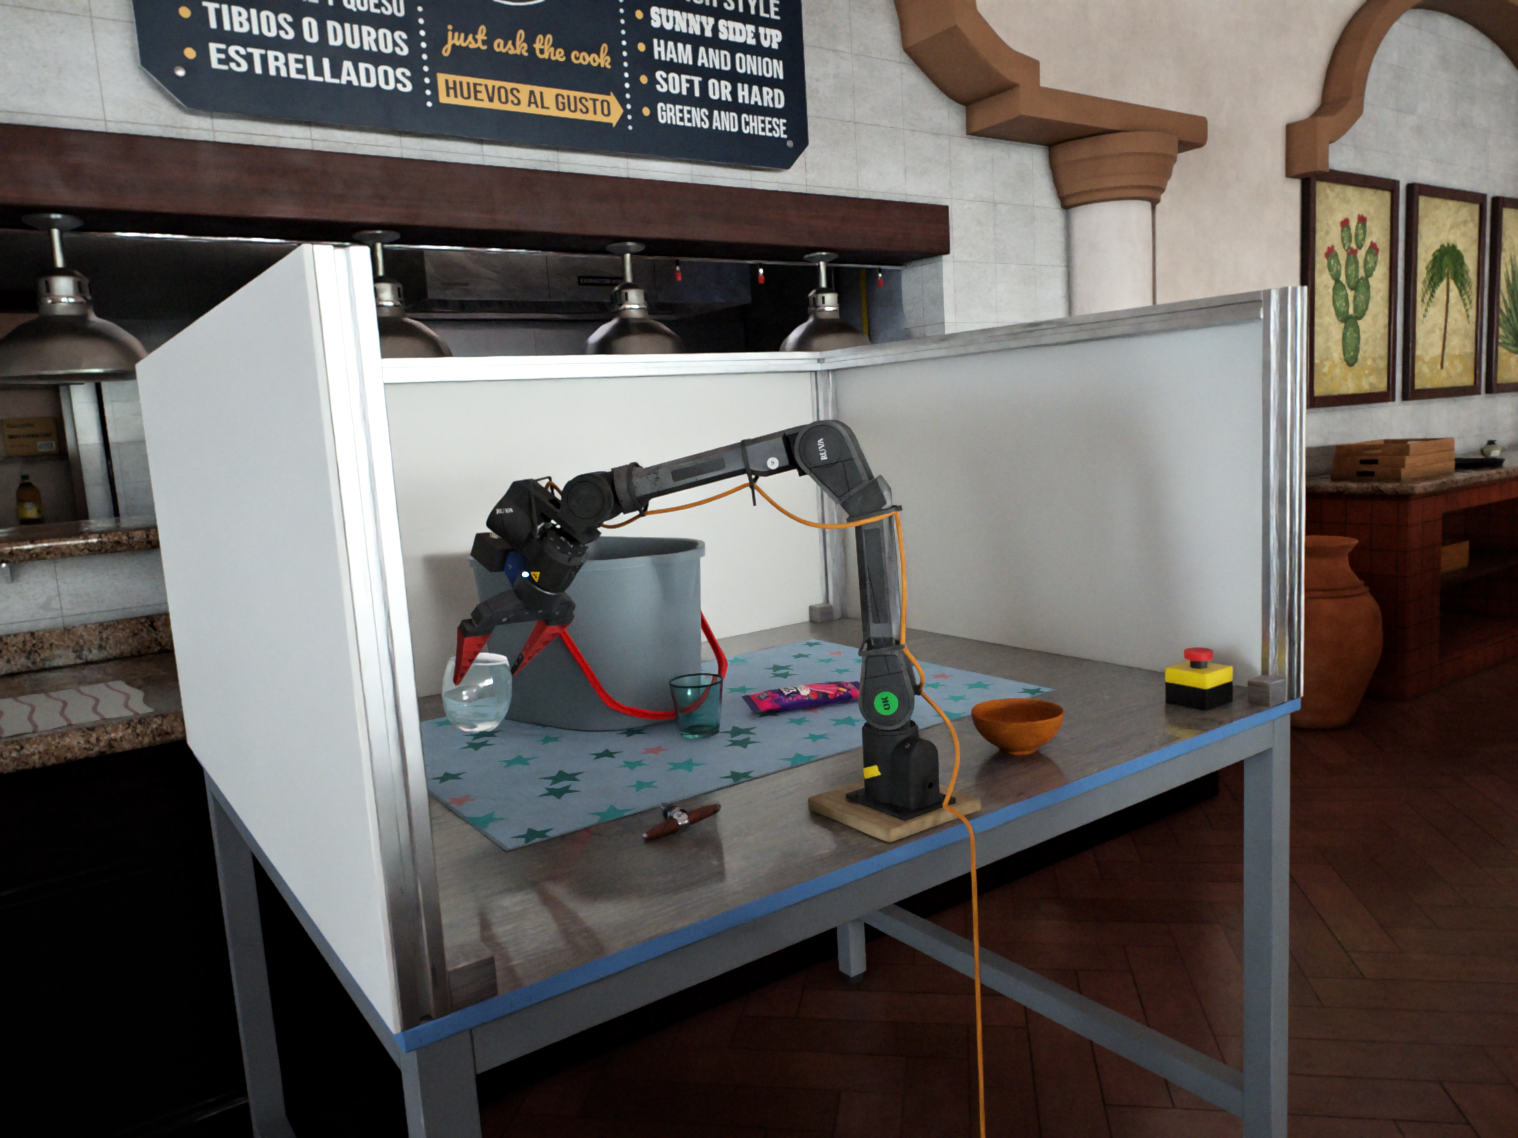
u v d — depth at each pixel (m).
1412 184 5.217
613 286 5.756
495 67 2.582
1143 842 3.208
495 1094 2.149
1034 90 3.390
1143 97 3.905
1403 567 4.389
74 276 2.232
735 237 3.038
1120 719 1.531
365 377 0.778
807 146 3.194
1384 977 2.400
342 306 0.774
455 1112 0.873
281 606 0.966
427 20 2.483
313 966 1.948
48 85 2.134
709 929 0.995
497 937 0.979
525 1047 0.905
